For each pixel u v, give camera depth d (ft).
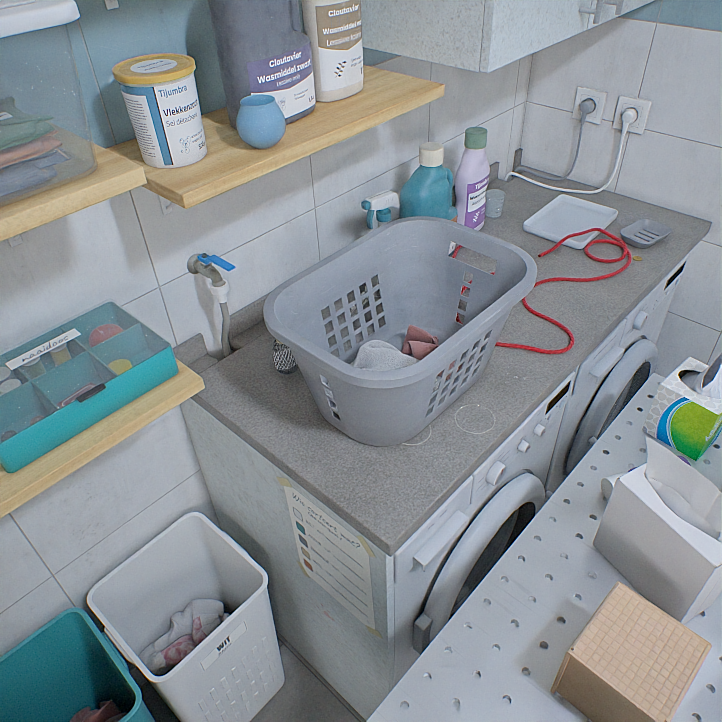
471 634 3.056
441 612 4.055
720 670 2.887
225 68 3.022
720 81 4.768
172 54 2.865
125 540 4.480
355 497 3.275
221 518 5.084
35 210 2.148
